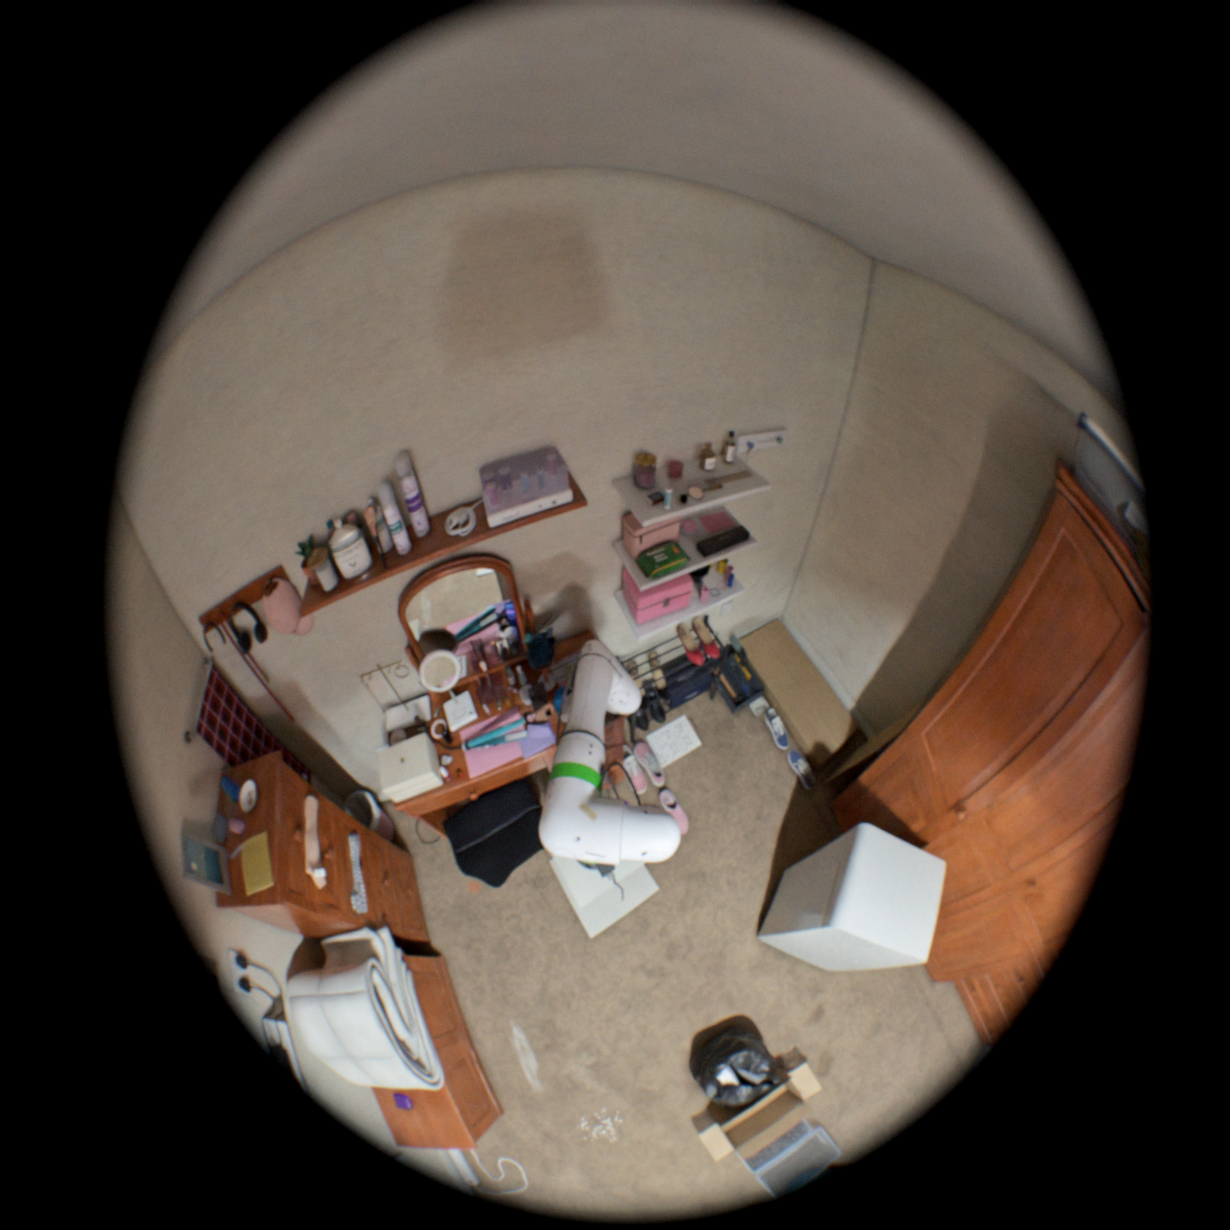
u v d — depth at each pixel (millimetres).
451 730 1420
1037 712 573
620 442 1304
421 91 154
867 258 1167
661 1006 1246
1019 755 623
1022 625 672
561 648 1717
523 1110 792
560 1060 1028
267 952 507
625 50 162
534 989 1279
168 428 353
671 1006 1244
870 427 1638
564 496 1117
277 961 531
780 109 246
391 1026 641
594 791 715
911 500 1523
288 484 763
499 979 1289
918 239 555
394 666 1369
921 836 1050
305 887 674
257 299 415
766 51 124
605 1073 993
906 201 367
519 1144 628
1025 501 879
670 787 2038
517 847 1353
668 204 820
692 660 2013
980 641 873
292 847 701
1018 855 641
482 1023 1107
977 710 862
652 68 201
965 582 1301
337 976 611
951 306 914
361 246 533
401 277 651
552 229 760
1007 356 746
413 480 936
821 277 1173
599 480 1360
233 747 791
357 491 922
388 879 1208
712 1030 1139
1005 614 752
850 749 2122
